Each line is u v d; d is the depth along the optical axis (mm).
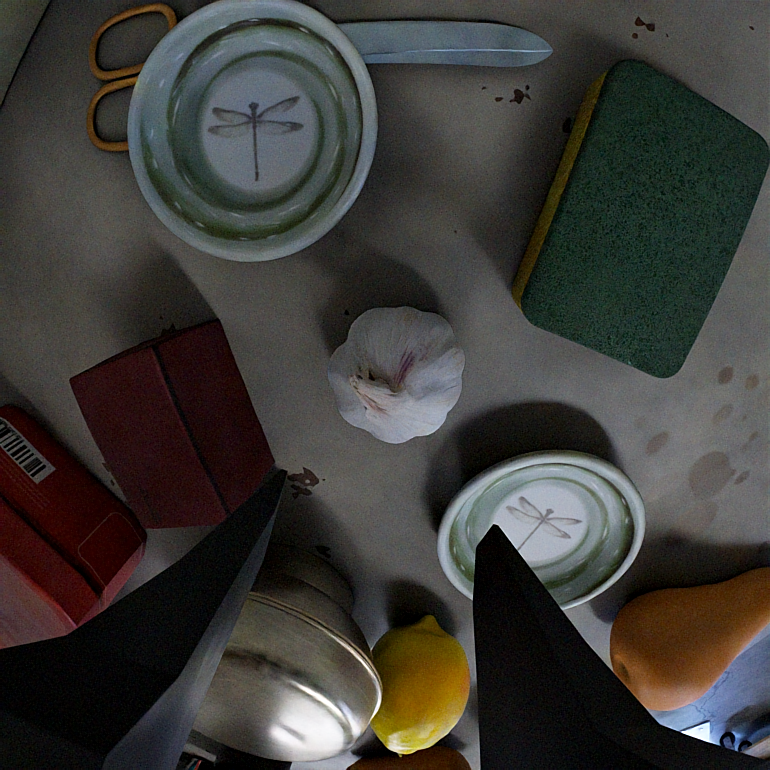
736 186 114
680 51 122
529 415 189
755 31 110
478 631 98
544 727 68
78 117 159
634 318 137
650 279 131
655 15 118
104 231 180
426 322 154
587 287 135
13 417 220
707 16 113
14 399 229
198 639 55
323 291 180
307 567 228
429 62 135
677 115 109
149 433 158
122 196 173
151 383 149
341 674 168
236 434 187
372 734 318
